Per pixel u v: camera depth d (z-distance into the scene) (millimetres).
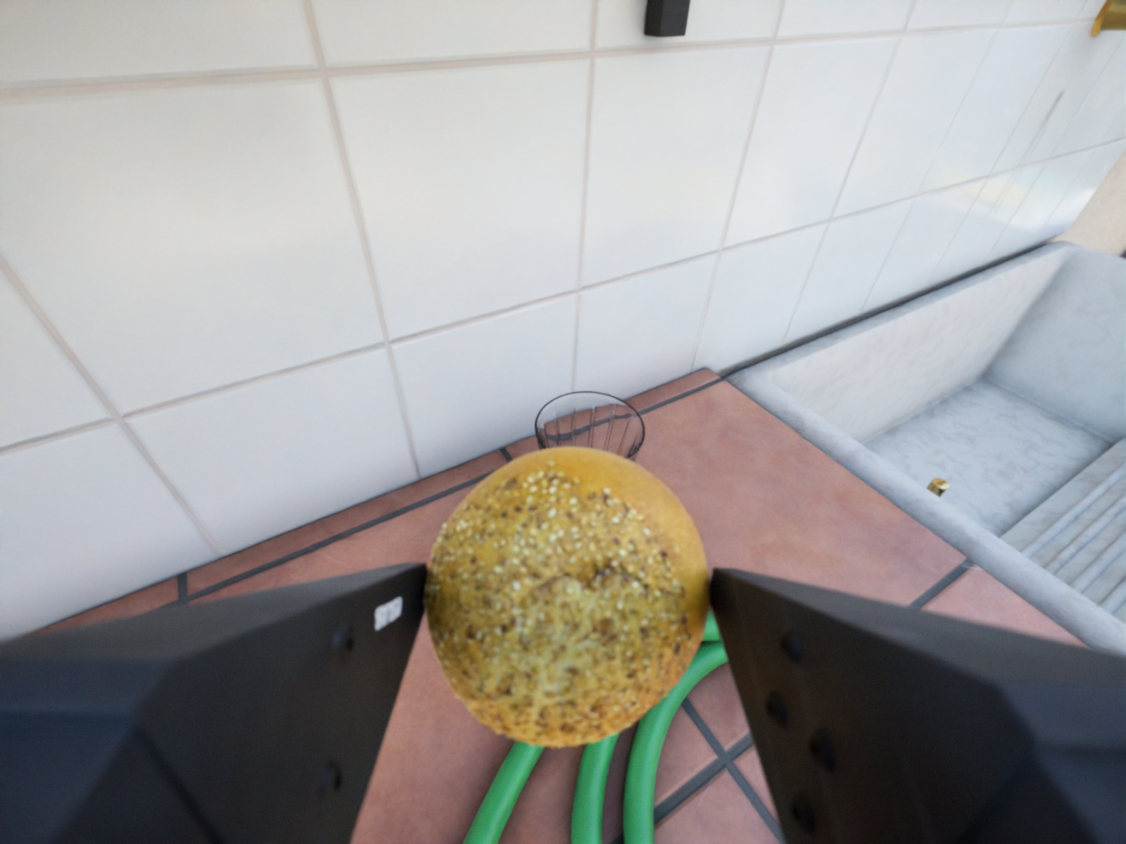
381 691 104
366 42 235
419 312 331
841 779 70
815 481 424
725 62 338
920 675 55
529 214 330
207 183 236
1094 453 847
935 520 425
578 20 276
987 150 580
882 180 510
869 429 838
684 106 342
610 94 310
